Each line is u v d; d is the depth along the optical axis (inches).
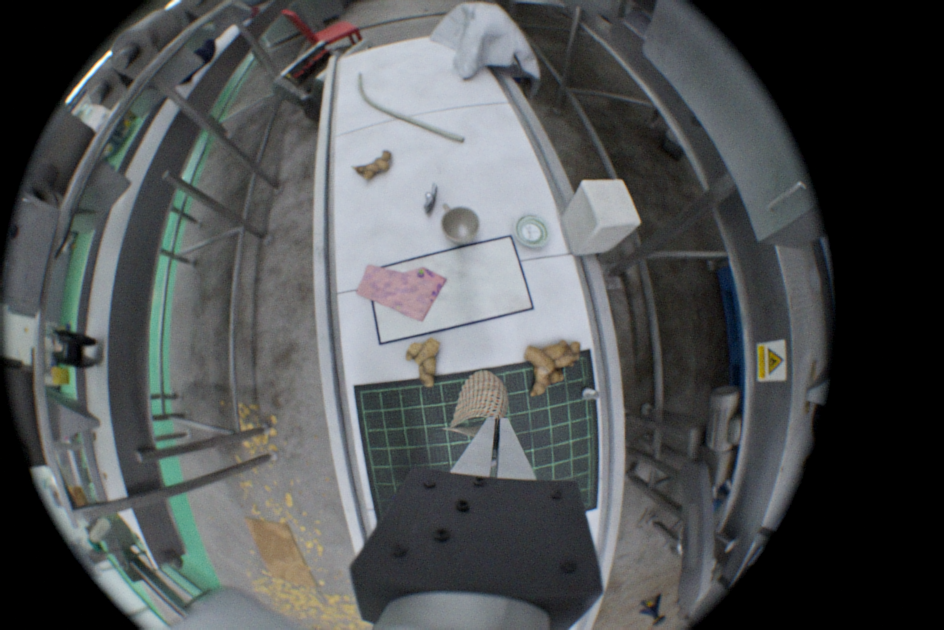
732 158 7.42
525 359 24.20
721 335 41.64
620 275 50.16
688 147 20.49
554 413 23.61
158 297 75.79
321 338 27.76
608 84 57.68
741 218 14.86
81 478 38.81
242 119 83.97
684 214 23.21
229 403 61.98
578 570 2.28
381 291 28.27
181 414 61.18
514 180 28.05
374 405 26.79
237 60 42.60
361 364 27.80
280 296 63.54
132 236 27.92
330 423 26.19
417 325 27.32
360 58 37.59
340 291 29.48
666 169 50.51
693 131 18.01
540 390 23.13
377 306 28.34
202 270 71.49
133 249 28.44
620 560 37.39
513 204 27.63
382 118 32.94
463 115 30.76
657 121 52.64
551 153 26.58
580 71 60.23
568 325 24.77
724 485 32.11
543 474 22.72
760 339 13.77
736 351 37.01
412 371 26.80
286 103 79.13
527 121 28.52
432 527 3.64
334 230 30.98
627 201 17.45
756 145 4.55
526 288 25.98
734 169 7.65
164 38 18.06
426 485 4.75
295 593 49.67
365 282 28.85
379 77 35.16
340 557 50.47
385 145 31.86
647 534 37.33
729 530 9.90
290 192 68.74
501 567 2.68
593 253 24.17
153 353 72.37
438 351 26.67
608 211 17.67
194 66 32.21
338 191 31.81
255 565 53.24
